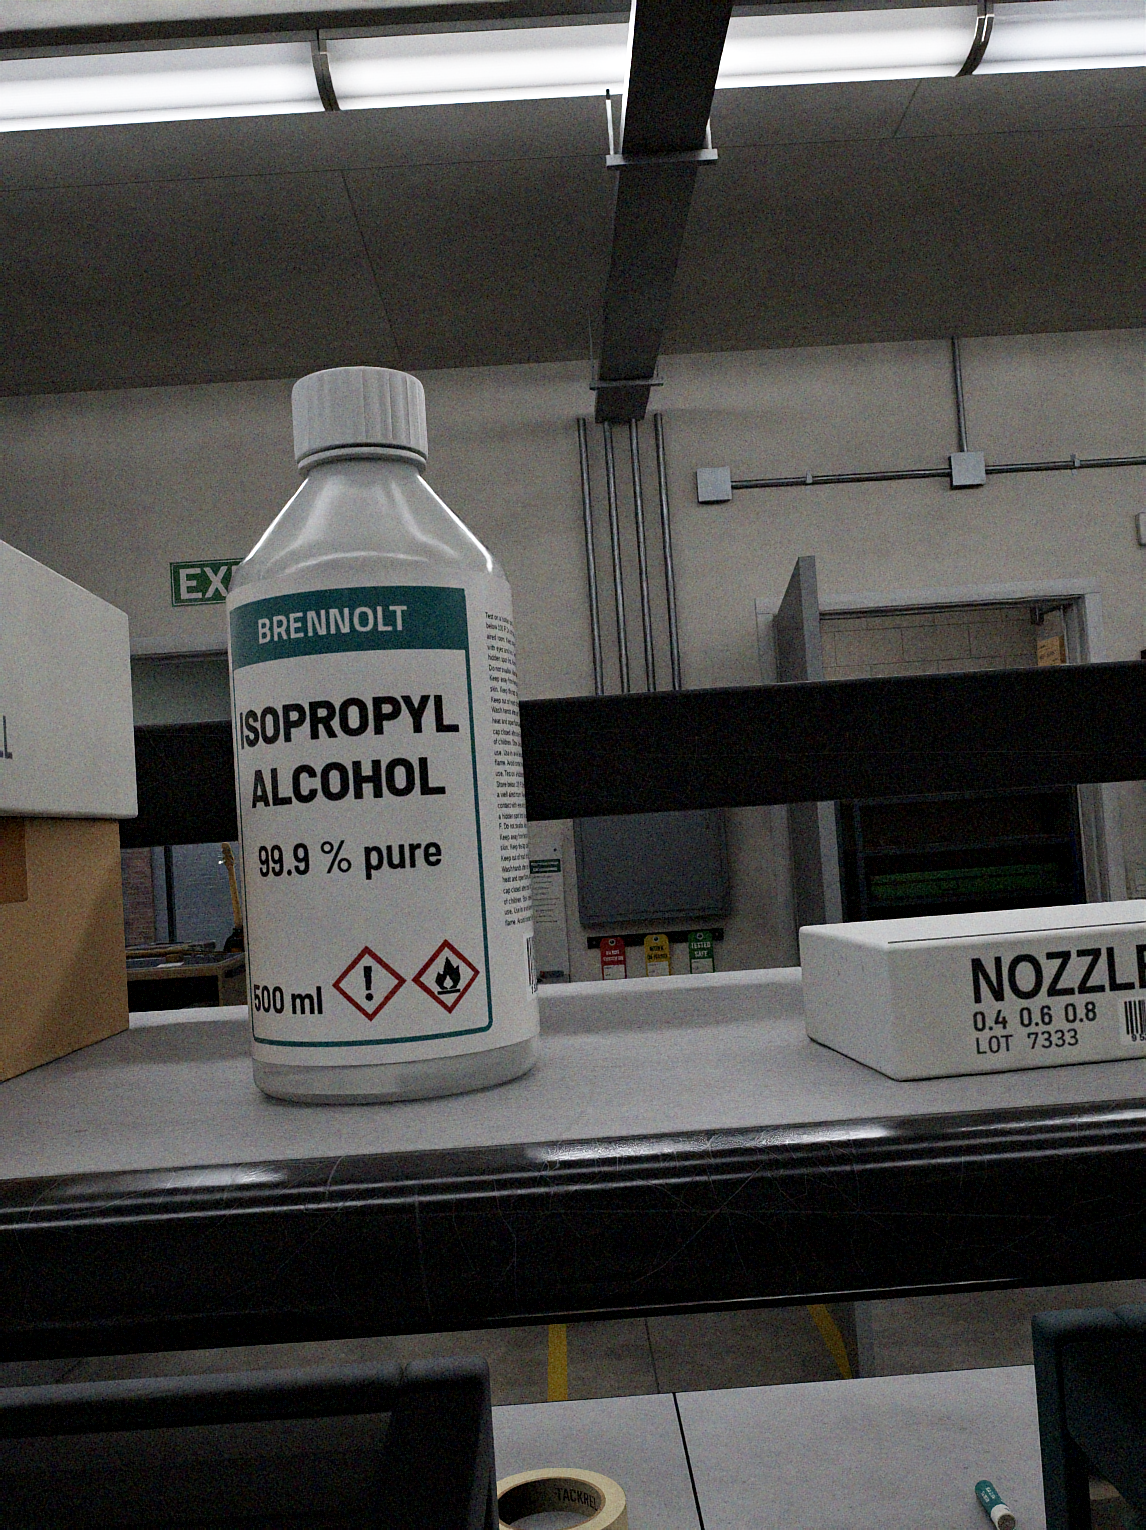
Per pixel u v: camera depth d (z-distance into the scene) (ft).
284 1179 0.832
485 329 13.134
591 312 12.883
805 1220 0.812
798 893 13.646
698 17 7.078
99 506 14.027
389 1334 1.005
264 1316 0.808
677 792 1.842
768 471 14.155
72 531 14.009
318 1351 12.686
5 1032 1.263
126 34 8.019
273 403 14.109
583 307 12.746
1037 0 8.171
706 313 13.103
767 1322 12.664
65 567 13.990
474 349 13.654
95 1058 1.374
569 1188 0.815
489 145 9.626
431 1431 1.289
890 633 26.515
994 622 26.558
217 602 13.985
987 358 14.252
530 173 10.078
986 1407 3.709
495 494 14.098
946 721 1.852
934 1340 11.952
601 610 14.055
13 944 1.293
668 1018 1.389
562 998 1.616
